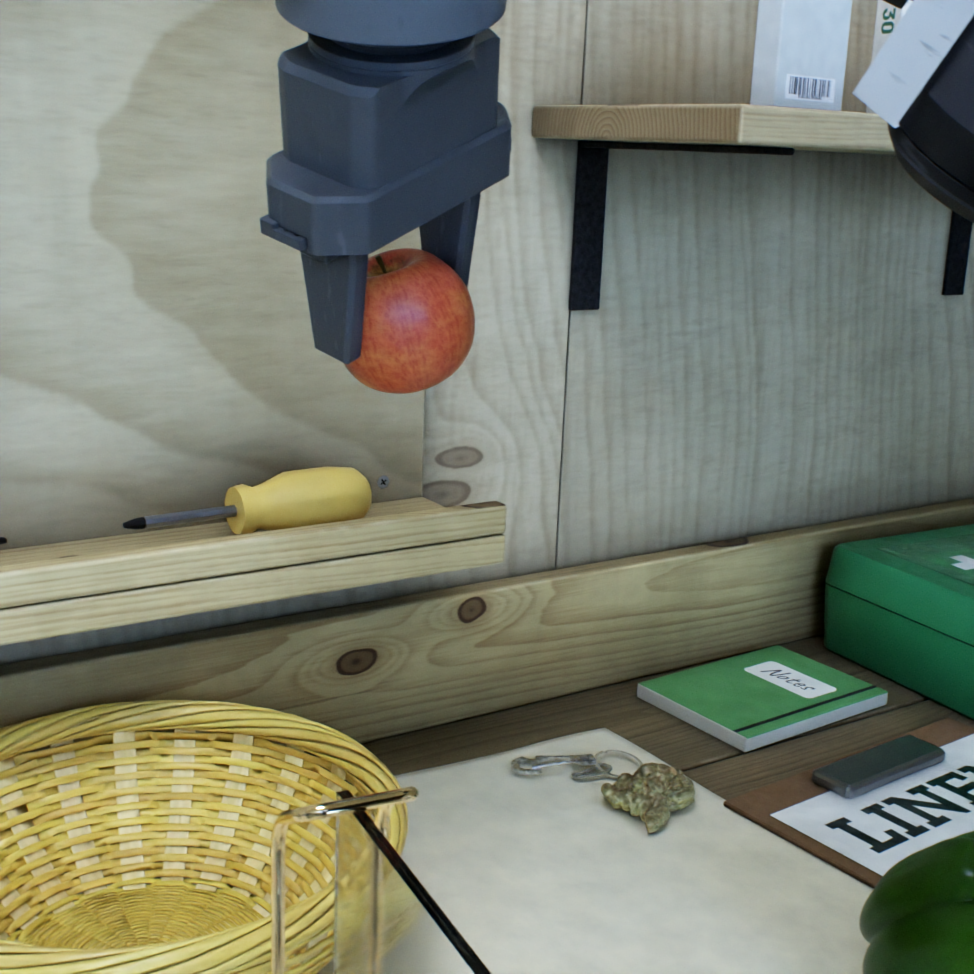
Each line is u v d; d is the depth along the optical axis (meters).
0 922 0.626
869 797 0.795
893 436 1.102
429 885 0.689
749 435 1.008
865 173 1.013
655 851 0.731
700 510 0.998
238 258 0.734
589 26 0.844
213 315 0.734
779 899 0.689
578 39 0.842
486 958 0.629
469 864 0.710
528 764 0.828
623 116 0.760
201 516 0.707
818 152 0.980
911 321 1.082
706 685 0.937
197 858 0.685
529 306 0.868
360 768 0.647
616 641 0.950
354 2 0.460
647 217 0.905
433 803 0.774
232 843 0.685
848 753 0.864
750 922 0.667
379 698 0.846
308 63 0.494
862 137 0.734
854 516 1.098
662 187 0.907
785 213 0.976
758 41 0.714
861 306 1.044
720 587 0.997
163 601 0.653
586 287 0.885
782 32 0.704
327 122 0.493
